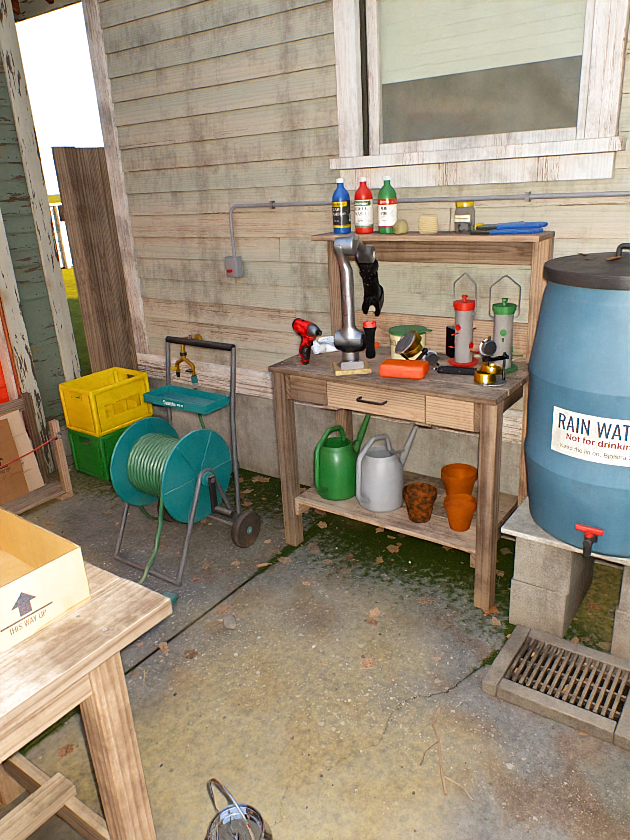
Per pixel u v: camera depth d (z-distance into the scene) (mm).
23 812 1538
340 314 2959
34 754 1953
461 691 2090
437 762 1846
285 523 2951
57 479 3797
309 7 2702
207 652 2332
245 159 3118
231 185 3217
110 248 3849
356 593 2608
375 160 2674
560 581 2207
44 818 1543
